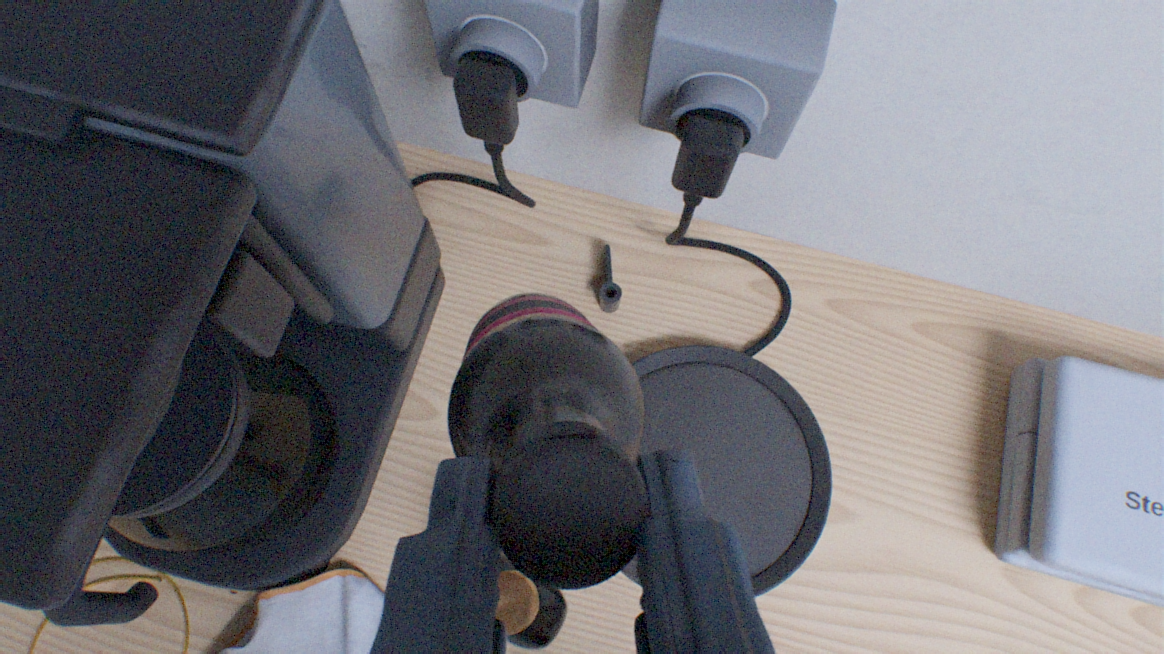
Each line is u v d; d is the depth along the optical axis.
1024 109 0.419
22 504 0.237
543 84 0.437
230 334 0.307
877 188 0.524
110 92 0.270
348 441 0.524
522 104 0.546
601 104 0.520
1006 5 0.360
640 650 0.138
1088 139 0.427
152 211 0.270
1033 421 0.544
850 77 0.431
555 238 0.622
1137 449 0.505
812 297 0.612
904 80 0.422
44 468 0.241
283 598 0.496
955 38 0.386
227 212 0.272
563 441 0.134
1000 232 0.534
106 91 0.270
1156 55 0.364
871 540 0.554
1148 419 0.512
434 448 0.565
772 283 0.614
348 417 0.529
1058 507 0.493
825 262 0.622
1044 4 0.354
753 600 0.117
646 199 0.626
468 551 0.128
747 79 0.386
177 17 0.281
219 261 0.272
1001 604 0.542
